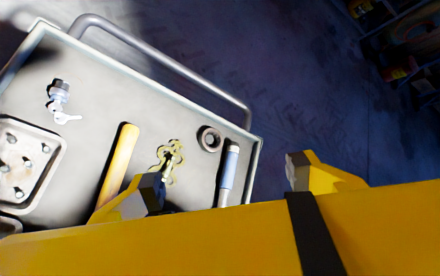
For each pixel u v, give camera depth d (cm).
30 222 37.3
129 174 46.6
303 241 6.7
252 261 7.0
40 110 40.9
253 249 7.3
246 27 194.8
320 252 6.2
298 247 6.5
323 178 11.6
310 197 8.7
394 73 307.4
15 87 39.6
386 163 278.7
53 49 43.8
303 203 8.4
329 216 7.9
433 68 367.1
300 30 236.8
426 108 392.6
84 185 42.1
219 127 60.4
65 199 40.3
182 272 7.0
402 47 347.7
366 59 302.8
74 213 40.6
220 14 181.8
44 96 41.6
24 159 38.1
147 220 9.1
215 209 9.1
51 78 42.7
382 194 8.4
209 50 168.9
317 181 12.0
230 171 55.8
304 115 213.0
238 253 7.2
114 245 8.2
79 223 40.7
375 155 268.3
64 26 121.0
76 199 41.1
